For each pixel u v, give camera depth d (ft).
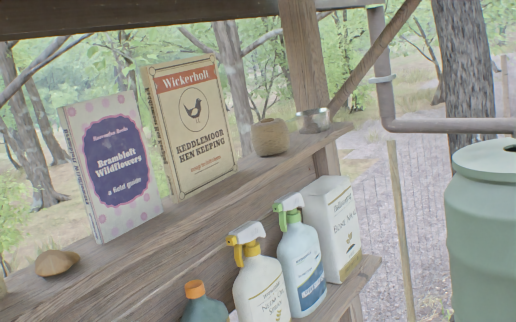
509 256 5.331
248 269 2.926
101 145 2.150
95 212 2.123
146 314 2.629
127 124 2.269
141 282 2.603
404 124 6.433
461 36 7.904
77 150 2.052
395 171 6.765
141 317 2.601
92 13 2.605
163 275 2.734
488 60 8.074
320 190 3.635
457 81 8.192
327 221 3.605
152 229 2.225
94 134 2.120
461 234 5.800
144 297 2.619
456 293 6.281
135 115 2.309
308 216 3.687
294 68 3.993
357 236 3.947
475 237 5.588
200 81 2.692
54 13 2.422
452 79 8.248
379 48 3.601
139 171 2.327
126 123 2.264
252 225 2.931
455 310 6.409
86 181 2.087
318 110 3.831
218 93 2.819
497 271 5.467
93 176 2.115
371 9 6.184
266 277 2.952
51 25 2.409
